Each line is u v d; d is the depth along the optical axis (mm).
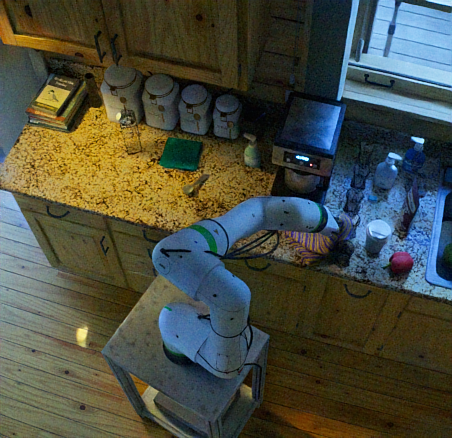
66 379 3097
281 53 2441
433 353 2804
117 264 2982
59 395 3056
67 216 2710
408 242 2417
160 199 2535
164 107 2582
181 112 2604
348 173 2582
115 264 2989
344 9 2001
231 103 2552
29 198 2676
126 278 3135
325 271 2373
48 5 2076
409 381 3060
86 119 2751
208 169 2604
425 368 3092
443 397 3013
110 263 2997
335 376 3084
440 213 2476
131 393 2631
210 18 1935
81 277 3381
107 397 3050
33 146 2683
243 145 2662
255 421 2981
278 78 2537
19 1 2097
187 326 2016
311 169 2280
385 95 2456
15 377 3103
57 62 2806
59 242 2977
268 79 2564
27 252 3463
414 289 2318
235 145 2663
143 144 2675
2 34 2266
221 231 1836
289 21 2297
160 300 2336
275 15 2287
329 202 2514
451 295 2301
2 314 3277
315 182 2430
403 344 2831
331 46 2162
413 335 2708
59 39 2228
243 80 2150
